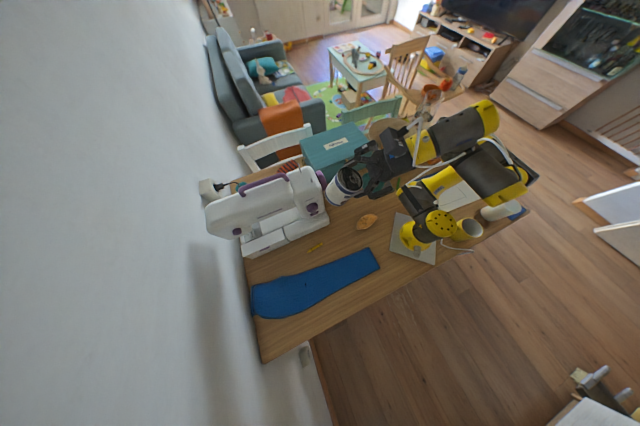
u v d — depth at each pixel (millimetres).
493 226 705
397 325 1147
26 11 286
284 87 1832
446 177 509
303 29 3043
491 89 2423
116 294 252
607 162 1769
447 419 942
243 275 626
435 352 1077
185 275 382
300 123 1405
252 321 565
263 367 523
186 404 283
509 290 1233
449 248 666
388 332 1130
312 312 573
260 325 559
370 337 1119
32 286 186
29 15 288
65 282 210
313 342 1106
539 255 1344
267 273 634
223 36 1498
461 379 1017
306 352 839
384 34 3376
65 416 174
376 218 701
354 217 735
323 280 610
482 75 2311
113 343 229
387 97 1457
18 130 222
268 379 524
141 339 260
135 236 311
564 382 1003
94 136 312
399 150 273
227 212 448
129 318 256
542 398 974
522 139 1947
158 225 367
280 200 469
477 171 317
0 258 174
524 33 1857
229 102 1182
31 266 190
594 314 1156
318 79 2630
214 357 371
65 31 338
